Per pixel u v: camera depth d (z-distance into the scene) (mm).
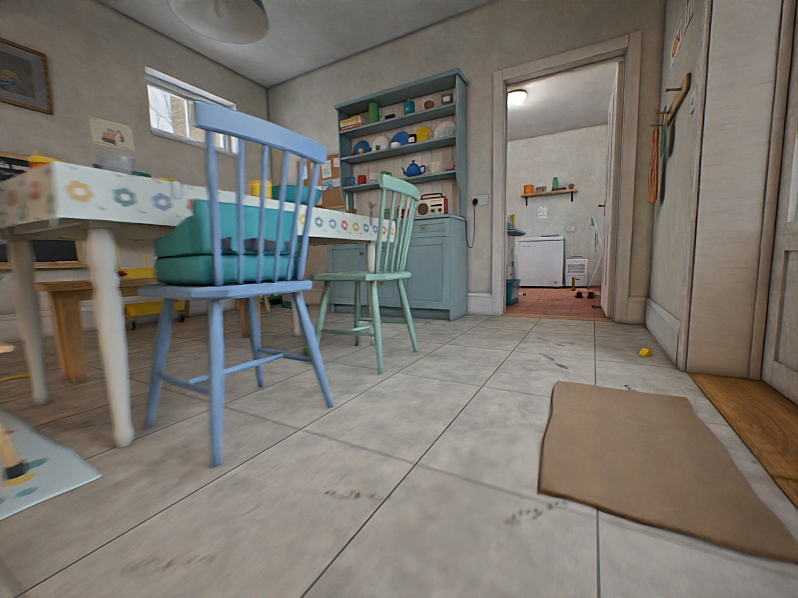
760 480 780
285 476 831
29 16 2450
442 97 3131
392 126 3334
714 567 565
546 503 721
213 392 888
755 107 1314
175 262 973
